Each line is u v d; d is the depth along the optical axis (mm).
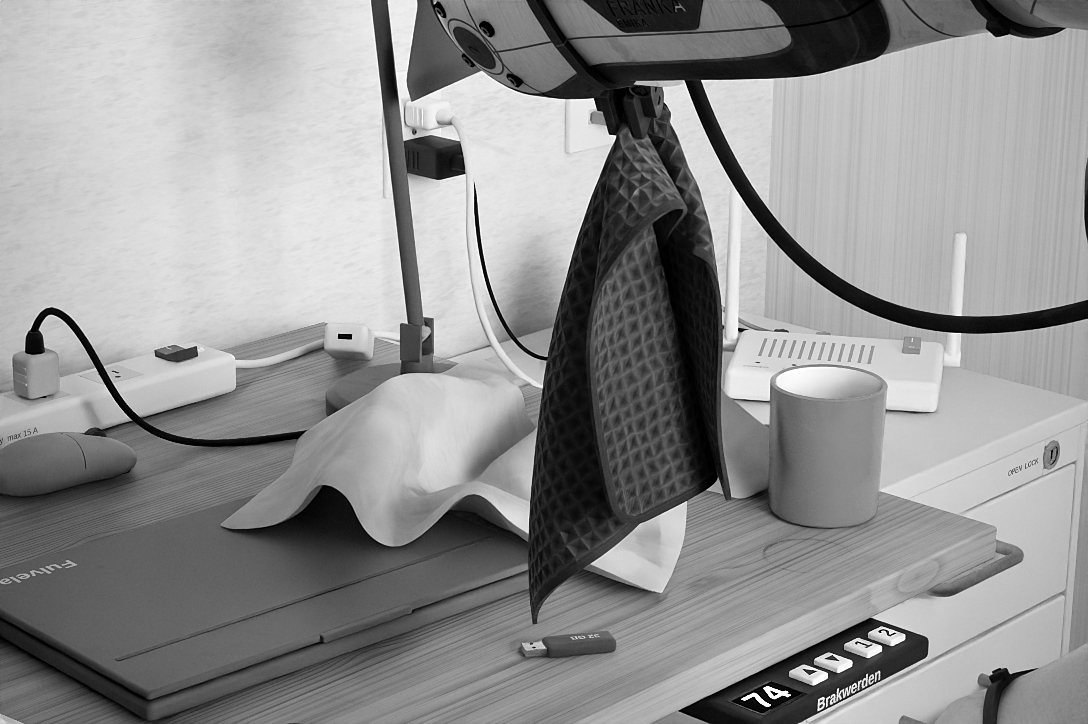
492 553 1670
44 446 1809
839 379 1818
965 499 2186
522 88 1063
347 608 1581
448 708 1498
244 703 1501
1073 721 942
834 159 2687
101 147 2077
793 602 1654
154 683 1474
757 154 2728
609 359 1367
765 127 2728
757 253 2766
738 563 1717
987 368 2611
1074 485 2326
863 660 1634
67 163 2055
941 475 2145
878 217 2664
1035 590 2311
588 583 1681
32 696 1506
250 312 2237
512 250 2472
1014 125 2525
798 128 2711
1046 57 2484
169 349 2029
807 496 1769
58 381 1928
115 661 1502
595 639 1572
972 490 2192
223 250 2198
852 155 2670
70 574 1628
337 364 2123
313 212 2267
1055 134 2495
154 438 1942
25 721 1474
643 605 1647
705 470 1420
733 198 2345
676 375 1400
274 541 1686
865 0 888
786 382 1808
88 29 2041
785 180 2738
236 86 2169
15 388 1922
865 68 2635
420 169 2304
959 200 2590
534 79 1047
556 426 1423
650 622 1621
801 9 898
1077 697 947
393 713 1490
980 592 2239
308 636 1540
